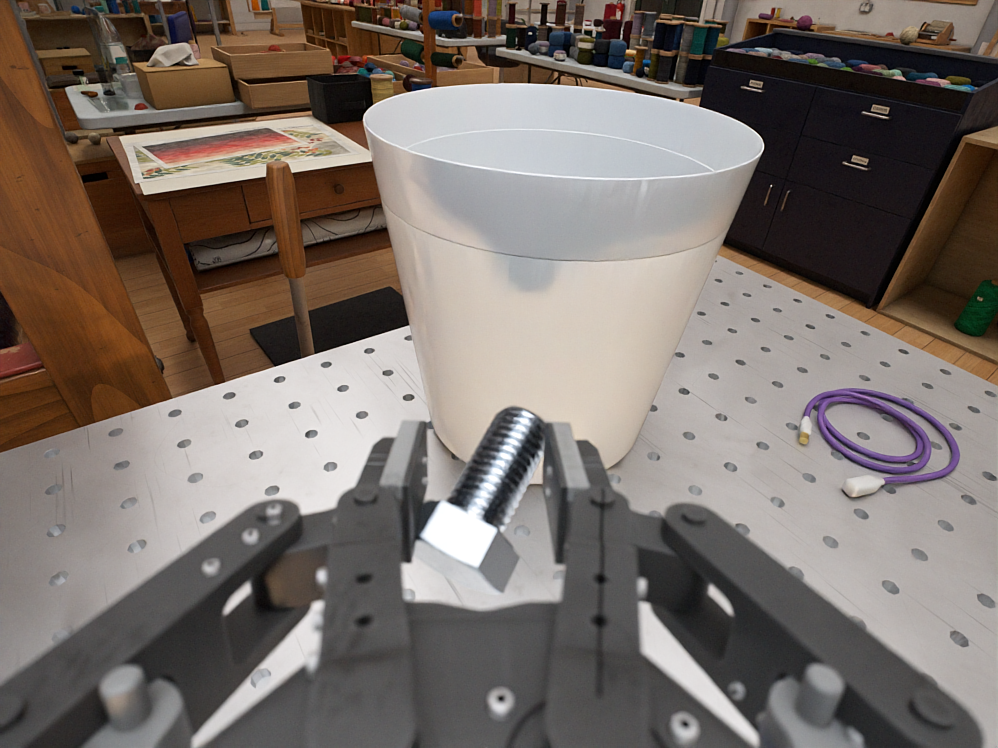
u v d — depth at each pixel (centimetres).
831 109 239.2
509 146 52.2
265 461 48.4
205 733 31.2
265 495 45.4
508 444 15.6
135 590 8.7
